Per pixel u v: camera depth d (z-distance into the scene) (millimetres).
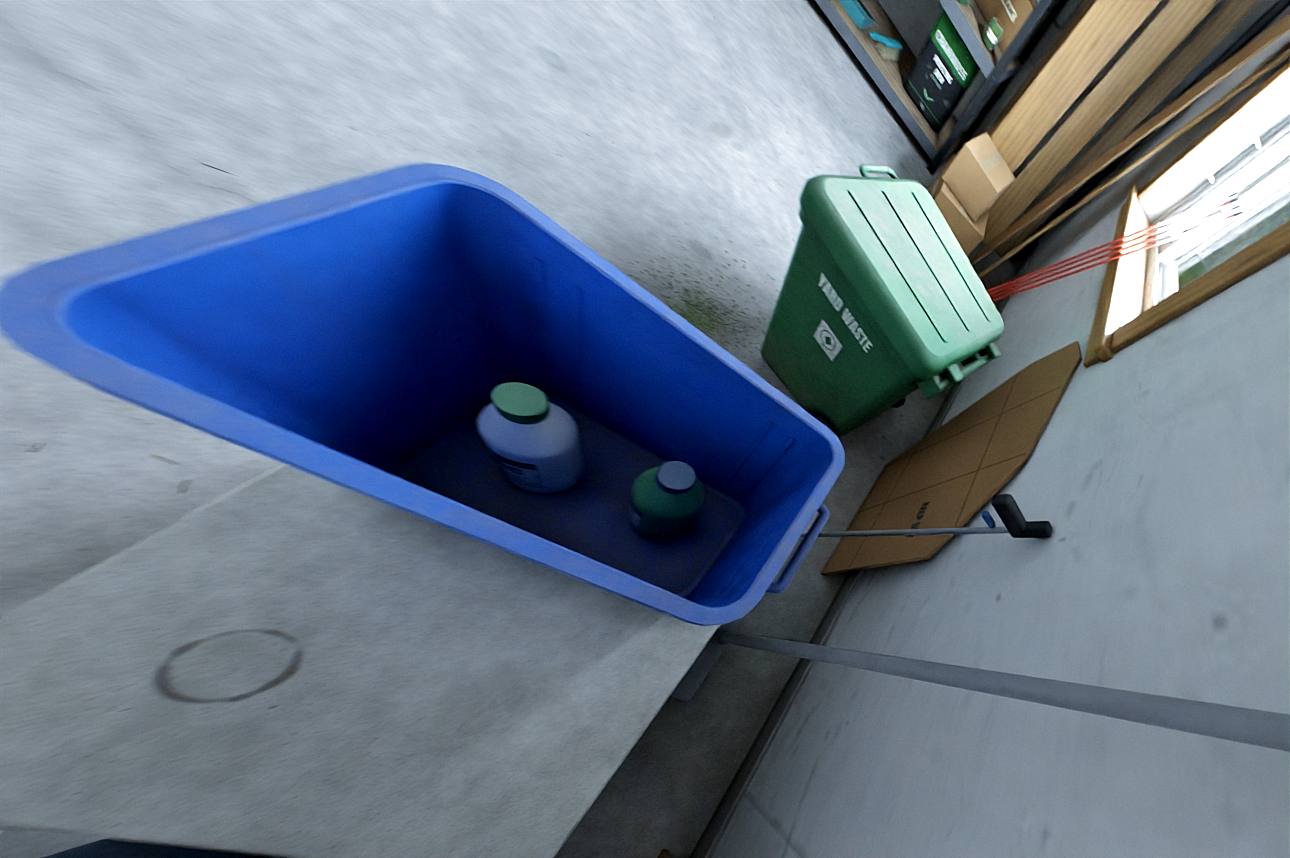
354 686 367
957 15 1650
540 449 387
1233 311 659
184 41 651
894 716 639
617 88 1109
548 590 467
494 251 345
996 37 1697
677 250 1110
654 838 792
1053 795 386
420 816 374
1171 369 683
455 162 841
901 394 1109
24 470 496
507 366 451
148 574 318
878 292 797
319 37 754
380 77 796
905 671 476
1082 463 700
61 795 280
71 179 561
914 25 2058
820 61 1731
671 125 1190
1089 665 446
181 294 221
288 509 367
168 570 324
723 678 936
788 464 513
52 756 281
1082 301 1252
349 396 329
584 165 1005
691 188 1184
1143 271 1260
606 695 478
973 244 1878
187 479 564
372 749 366
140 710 304
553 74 1009
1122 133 1942
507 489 461
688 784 847
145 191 596
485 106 899
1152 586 450
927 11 2006
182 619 323
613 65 1117
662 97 1193
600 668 480
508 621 440
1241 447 480
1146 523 513
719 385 424
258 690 337
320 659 359
